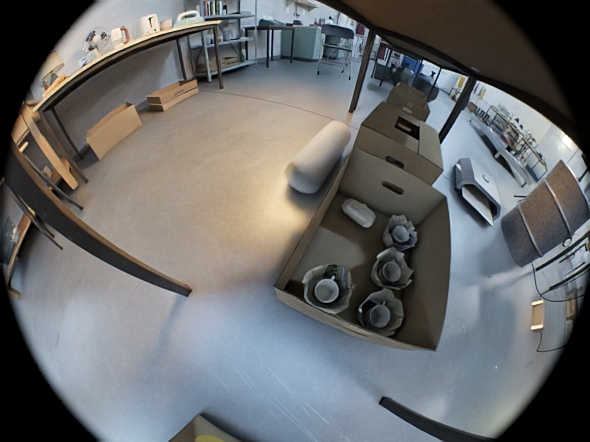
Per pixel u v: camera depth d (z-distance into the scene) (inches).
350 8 13.51
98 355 9.74
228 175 28.87
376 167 21.31
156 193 25.91
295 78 65.47
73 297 12.68
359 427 10.38
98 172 28.64
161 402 9.60
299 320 18.12
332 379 14.41
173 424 8.05
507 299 18.06
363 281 20.82
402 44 39.38
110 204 23.76
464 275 21.56
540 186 14.97
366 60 32.35
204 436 6.78
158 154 31.82
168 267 19.64
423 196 20.35
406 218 24.78
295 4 68.88
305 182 29.09
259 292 19.50
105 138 30.00
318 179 29.71
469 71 18.29
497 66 6.20
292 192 27.74
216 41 37.71
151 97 42.04
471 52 8.54
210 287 19.13
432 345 9.55
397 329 16.04
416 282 17.76
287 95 50.99
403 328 15.09
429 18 6.66
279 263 21.61
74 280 14.30
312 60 99.00
